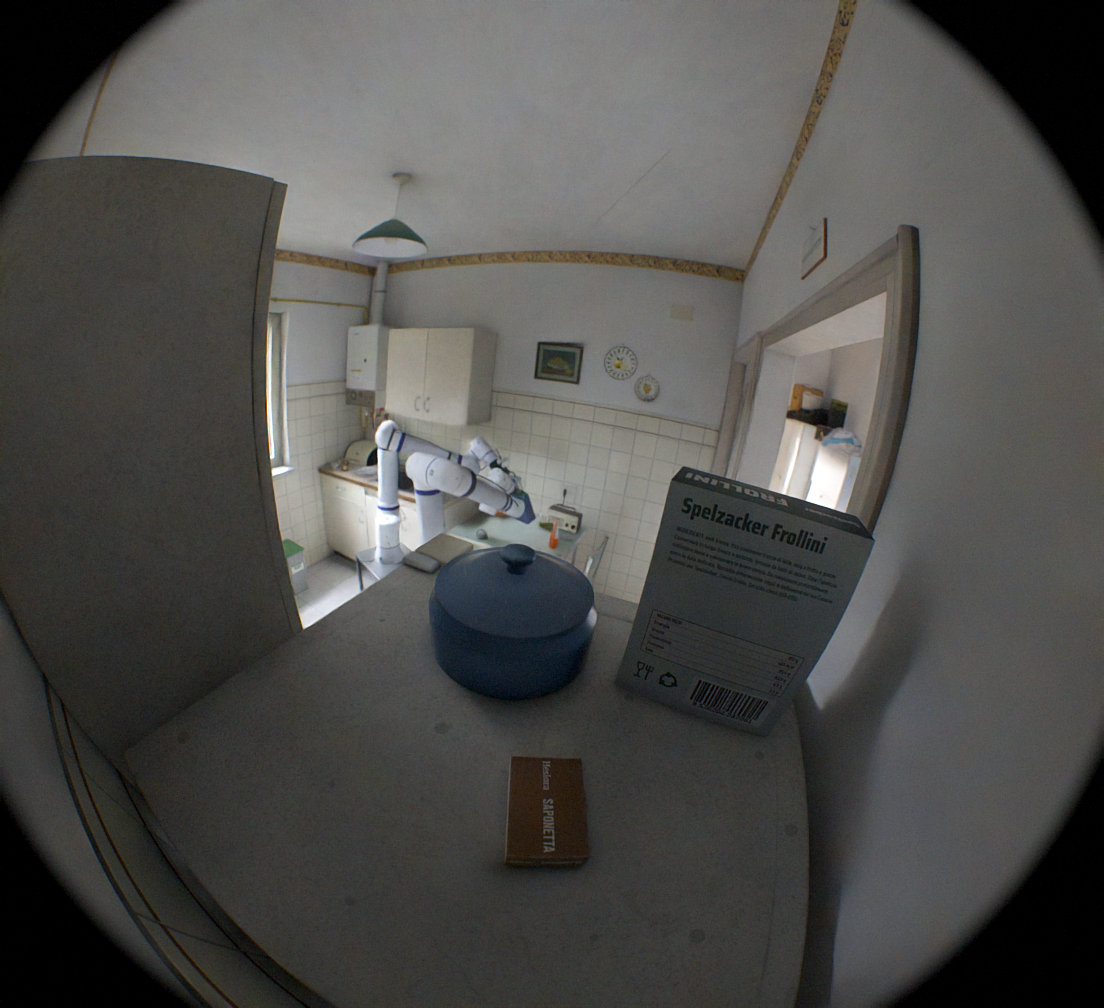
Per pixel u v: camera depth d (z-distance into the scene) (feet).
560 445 8.926
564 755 0.963
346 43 1.095
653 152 2.933
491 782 0.849
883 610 0.885
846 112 0.844
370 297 9.753
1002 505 0.414
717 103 1.780
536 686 1.132
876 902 0.246
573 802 0.732
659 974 0.315
